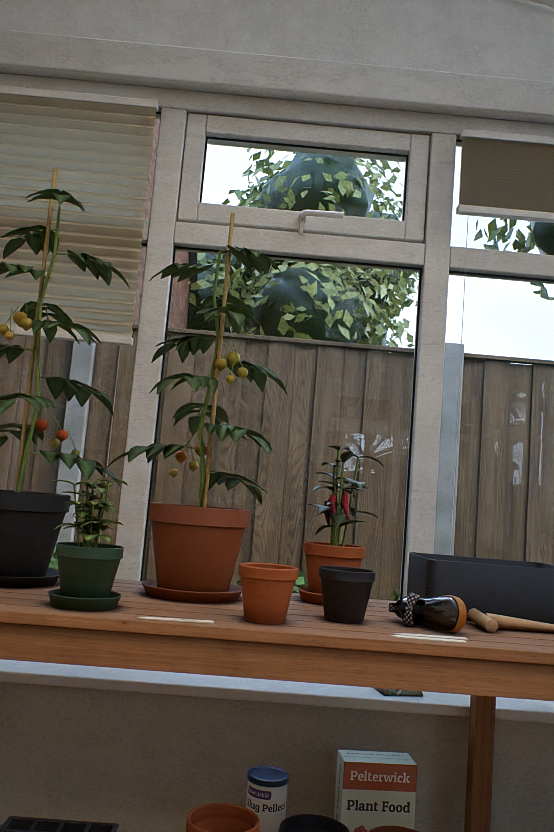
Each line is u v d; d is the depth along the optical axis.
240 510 1.396
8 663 1.666
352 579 1.238
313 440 3.573
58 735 1.629
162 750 1.632
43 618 1.107
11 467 3.519
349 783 1.447
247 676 1.118
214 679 1.674
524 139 1.945
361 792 1.447
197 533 1.356
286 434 3.572
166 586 1.379
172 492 3.521
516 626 1.313
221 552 1.376
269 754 1.639
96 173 1.906
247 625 1.149
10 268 1.382
